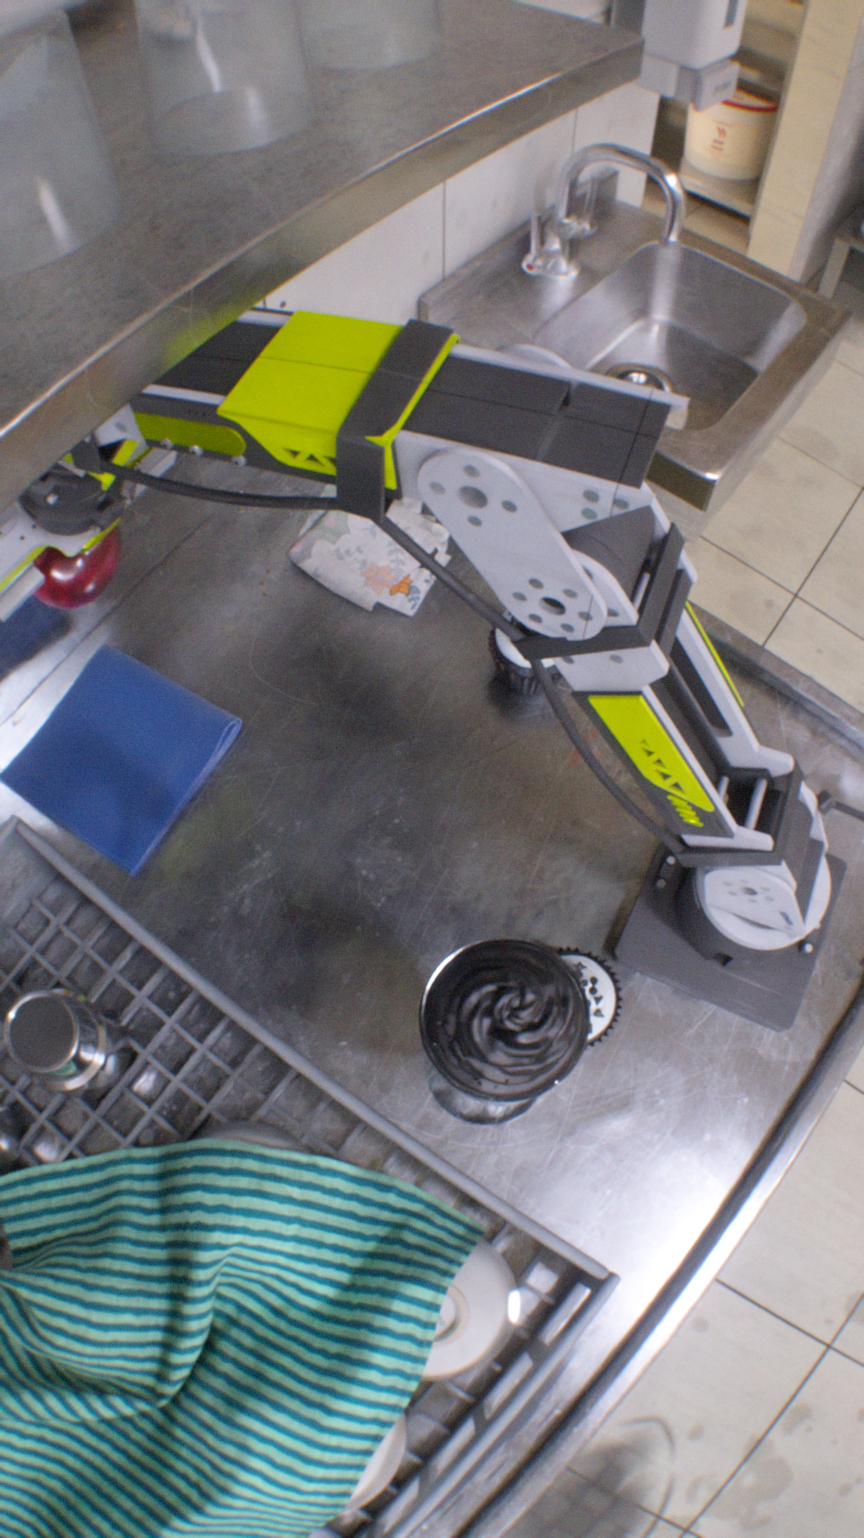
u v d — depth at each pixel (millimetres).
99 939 684
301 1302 559
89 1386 522
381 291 862
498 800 734
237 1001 668
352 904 699
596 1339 572
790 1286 1342
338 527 808
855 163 2015
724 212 2482
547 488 334
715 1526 1160
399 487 362
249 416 349
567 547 358
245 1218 539
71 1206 588
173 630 793
